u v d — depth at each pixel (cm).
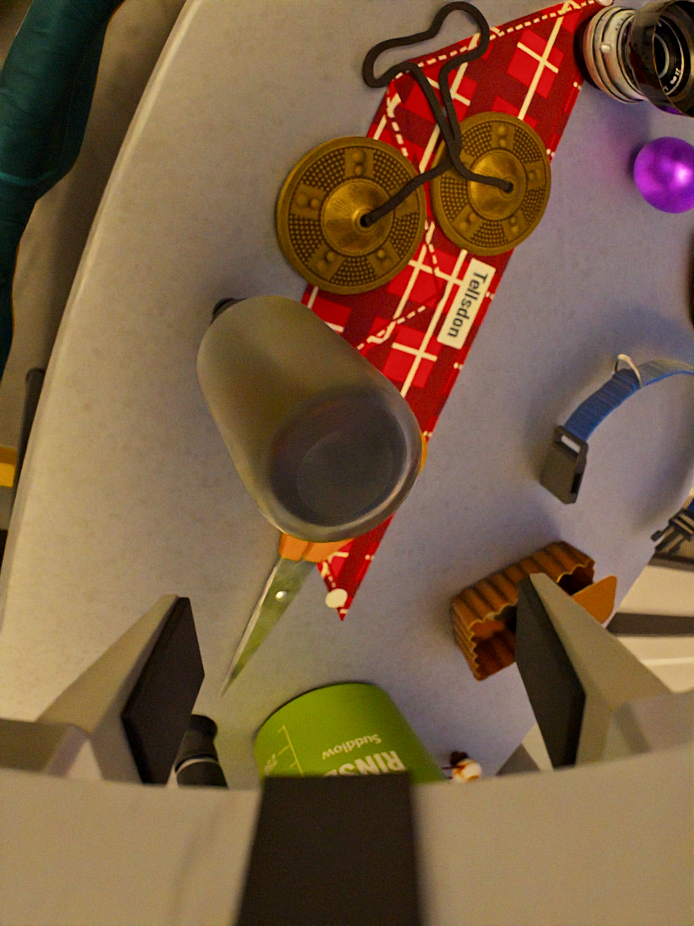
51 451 27.6
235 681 38.1
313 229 26.7
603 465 41.4
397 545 37.6
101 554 30.8
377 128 26.1
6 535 97.4
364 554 36.9
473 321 32.4
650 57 22.2
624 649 7.5
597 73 26.2
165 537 31.7
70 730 6.2
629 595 198.1
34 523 28.8
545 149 29.0
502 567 42.1
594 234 32.8
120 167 23.5
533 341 34.5
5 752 5.7
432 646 43.3
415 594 40.2
